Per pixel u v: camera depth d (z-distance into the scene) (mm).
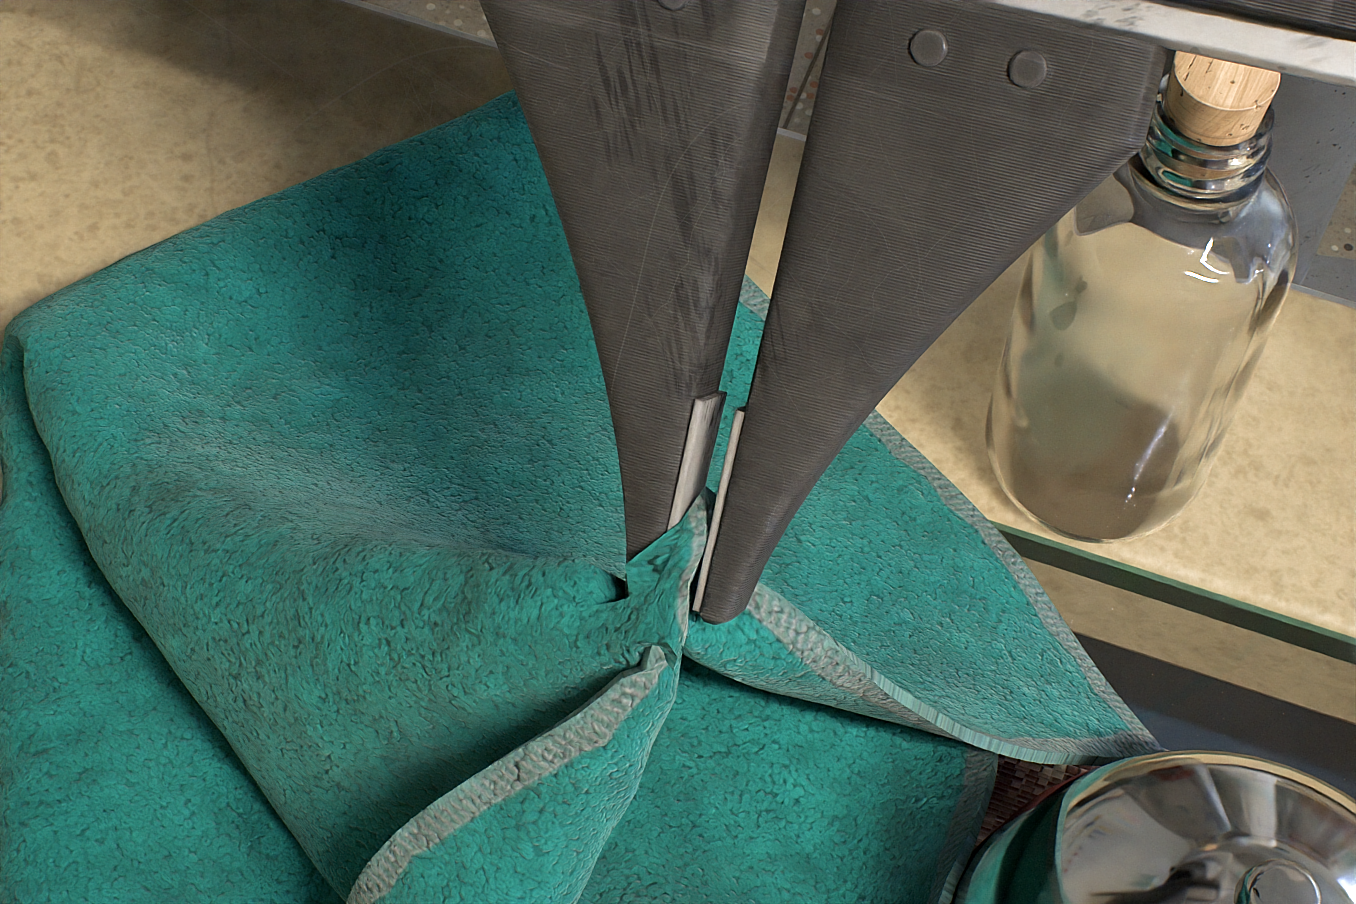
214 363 426
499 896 331
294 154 468
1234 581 426
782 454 310
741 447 311
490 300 447
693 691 406
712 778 398
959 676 391
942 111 297
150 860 382
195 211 459
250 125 471
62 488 401
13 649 398
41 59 477
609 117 309
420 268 449
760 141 310
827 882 389
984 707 384
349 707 350
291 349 434
